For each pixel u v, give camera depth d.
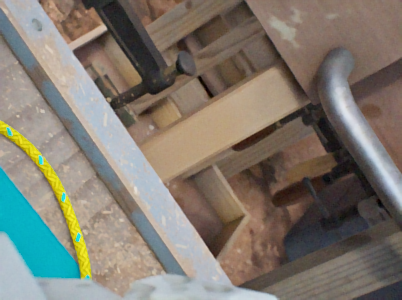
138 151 0.462
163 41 1.946
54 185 0.412
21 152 0.410
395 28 0.587
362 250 0.687
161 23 1.930
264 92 0.666
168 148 0.723
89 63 1.677
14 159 0.404
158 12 2.351
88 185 0.438
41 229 0.393
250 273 2.119
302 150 2.677
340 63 0.583
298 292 0.727
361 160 0.569
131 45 0.886
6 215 0.380
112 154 0.442
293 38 0.620
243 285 0.785
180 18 1.905
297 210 2.466
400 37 0.588
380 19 0.589
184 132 0.710
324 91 0.570
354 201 2.229
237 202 1.757
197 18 1.889
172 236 0.450
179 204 1.697
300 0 0.607
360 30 0.598
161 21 1.928
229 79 2.068
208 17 1.877
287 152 2.588
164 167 0.732
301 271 0.724
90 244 0.419
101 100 0.457
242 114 0.682
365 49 0.602
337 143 1.488
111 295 0.140
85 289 0.144
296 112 1.499
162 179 0.738
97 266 0.415
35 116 0.430
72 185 0.428
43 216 0.402
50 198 0.411
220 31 2.025
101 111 0.452
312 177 1.173
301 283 0.722
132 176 0.447
